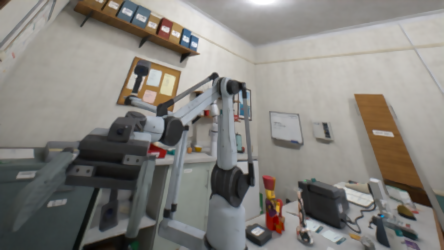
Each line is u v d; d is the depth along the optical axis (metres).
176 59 2.634
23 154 1.175
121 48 2.110
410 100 2.290
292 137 2.976
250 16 3.288
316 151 2.684
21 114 1.383
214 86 0.578
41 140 1.411
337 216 0.834
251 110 3.529
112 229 1.243
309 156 2.712
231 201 0.429
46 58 1.600
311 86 3.164
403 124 2.233
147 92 2.139
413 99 2.277
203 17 3.428
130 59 2.142
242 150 2.588
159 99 2.219
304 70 3.381
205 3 3.113
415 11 2.551
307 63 3.406
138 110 2.010
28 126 1.388
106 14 1.858
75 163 0.219
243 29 3.792
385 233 0.757
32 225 0.981
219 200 0.441
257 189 2.252
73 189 1.114
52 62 1.620
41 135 1.420
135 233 0.153
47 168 0.180
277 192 2.767
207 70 3.023
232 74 3.485
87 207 1.228
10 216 0.140
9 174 0.983
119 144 0.235
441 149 1.963
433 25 2.479
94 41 1.927
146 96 2.114
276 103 3.442
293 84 3.395
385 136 2.210
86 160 0.223
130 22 2.085
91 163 0.222
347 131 2.556
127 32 2.231
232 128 0.526
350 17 2.892
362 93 2.645
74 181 0.212
